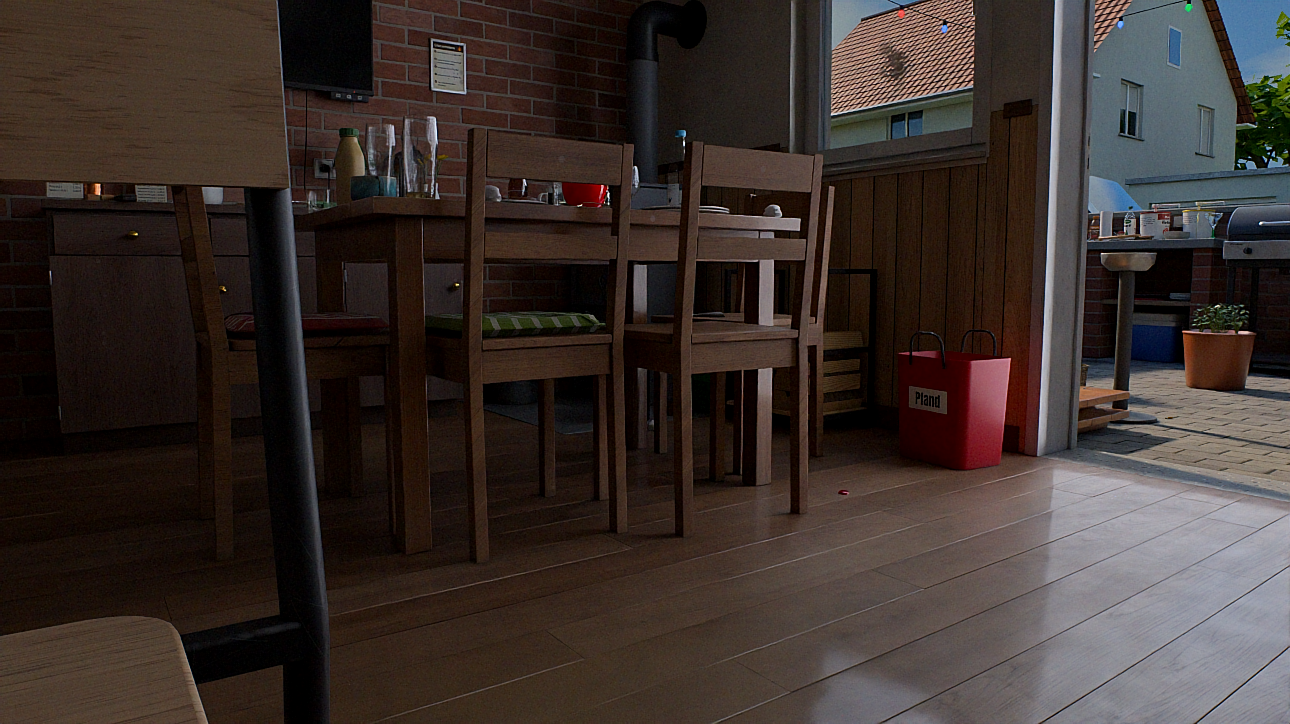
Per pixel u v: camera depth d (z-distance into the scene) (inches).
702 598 59.84
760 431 91.41
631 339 79.71
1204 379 168.62
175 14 13.17
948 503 84.54
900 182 121.40
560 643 52.40
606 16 165.86
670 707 44.50
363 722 42.76
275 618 13.57
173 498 86.13
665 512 81.79
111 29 12.73
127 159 12.68
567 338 71.01
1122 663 48.82
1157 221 229.29
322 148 136.60
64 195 104.71
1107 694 45.17
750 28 145.16
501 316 75.53
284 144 13.74
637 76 149.94
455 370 68.11
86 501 84.67
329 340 69.91
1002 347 109.66
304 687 13.70
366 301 126.00
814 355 105.19
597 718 43.37
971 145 115.10
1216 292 210.91
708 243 72.17
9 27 12.07
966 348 114.09
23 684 10.29
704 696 45.68
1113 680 46.75
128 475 95.97
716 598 59.83
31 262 114.61
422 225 67.47
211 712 43.50
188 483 92.46
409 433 68.25
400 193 136.45
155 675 10.64
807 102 139.77
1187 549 69.27
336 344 70.23
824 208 104.29
